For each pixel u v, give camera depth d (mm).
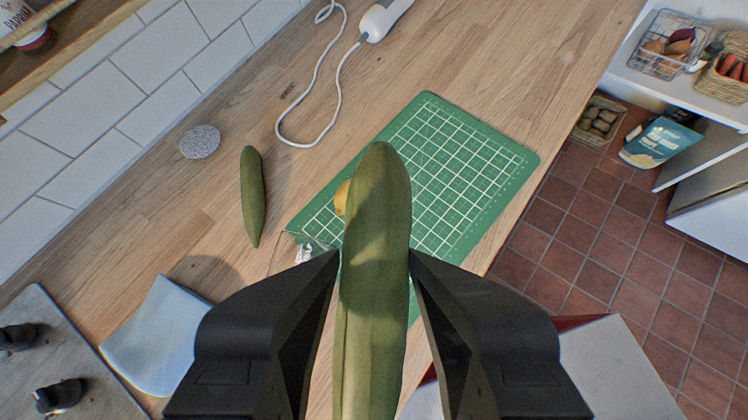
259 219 430
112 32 401
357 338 121
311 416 353
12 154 386
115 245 459
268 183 477
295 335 107
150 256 447
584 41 533
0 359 403
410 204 137
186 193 483
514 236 1329
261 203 438
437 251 411
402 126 493
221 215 463
